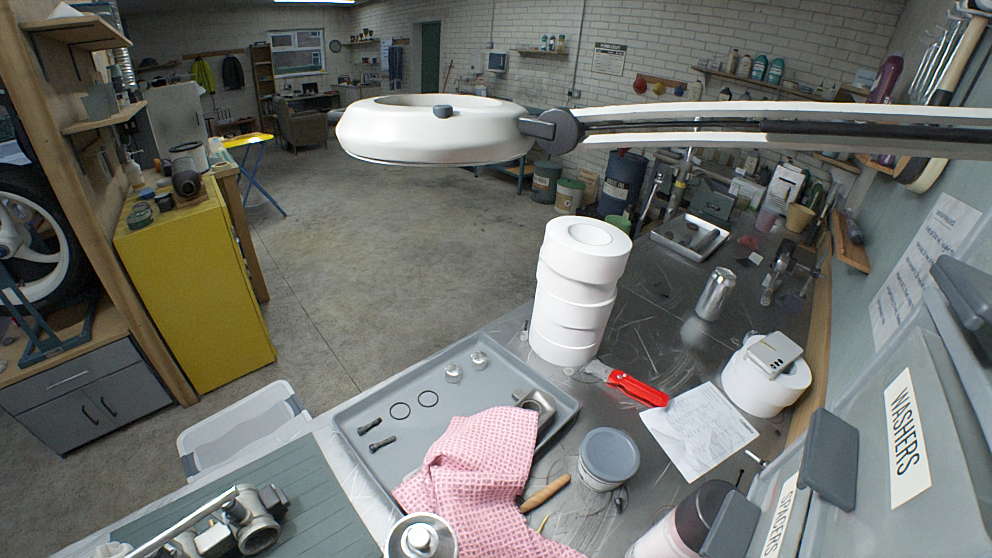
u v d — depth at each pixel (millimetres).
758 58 2129
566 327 630
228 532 331
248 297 1477
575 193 3447
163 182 1413
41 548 783
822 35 1805
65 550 289
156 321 1198
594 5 2987
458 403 590
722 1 2195
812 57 1918
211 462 1007
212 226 1227
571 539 416
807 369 556
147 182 1477
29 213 1102
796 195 1619
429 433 537
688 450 530
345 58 6673
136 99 1370
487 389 619
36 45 613
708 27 2373
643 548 351
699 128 1313
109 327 1113
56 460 1052
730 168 2636
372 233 2994
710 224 1306
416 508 409
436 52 5118
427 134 251
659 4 2562
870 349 385
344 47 6525
